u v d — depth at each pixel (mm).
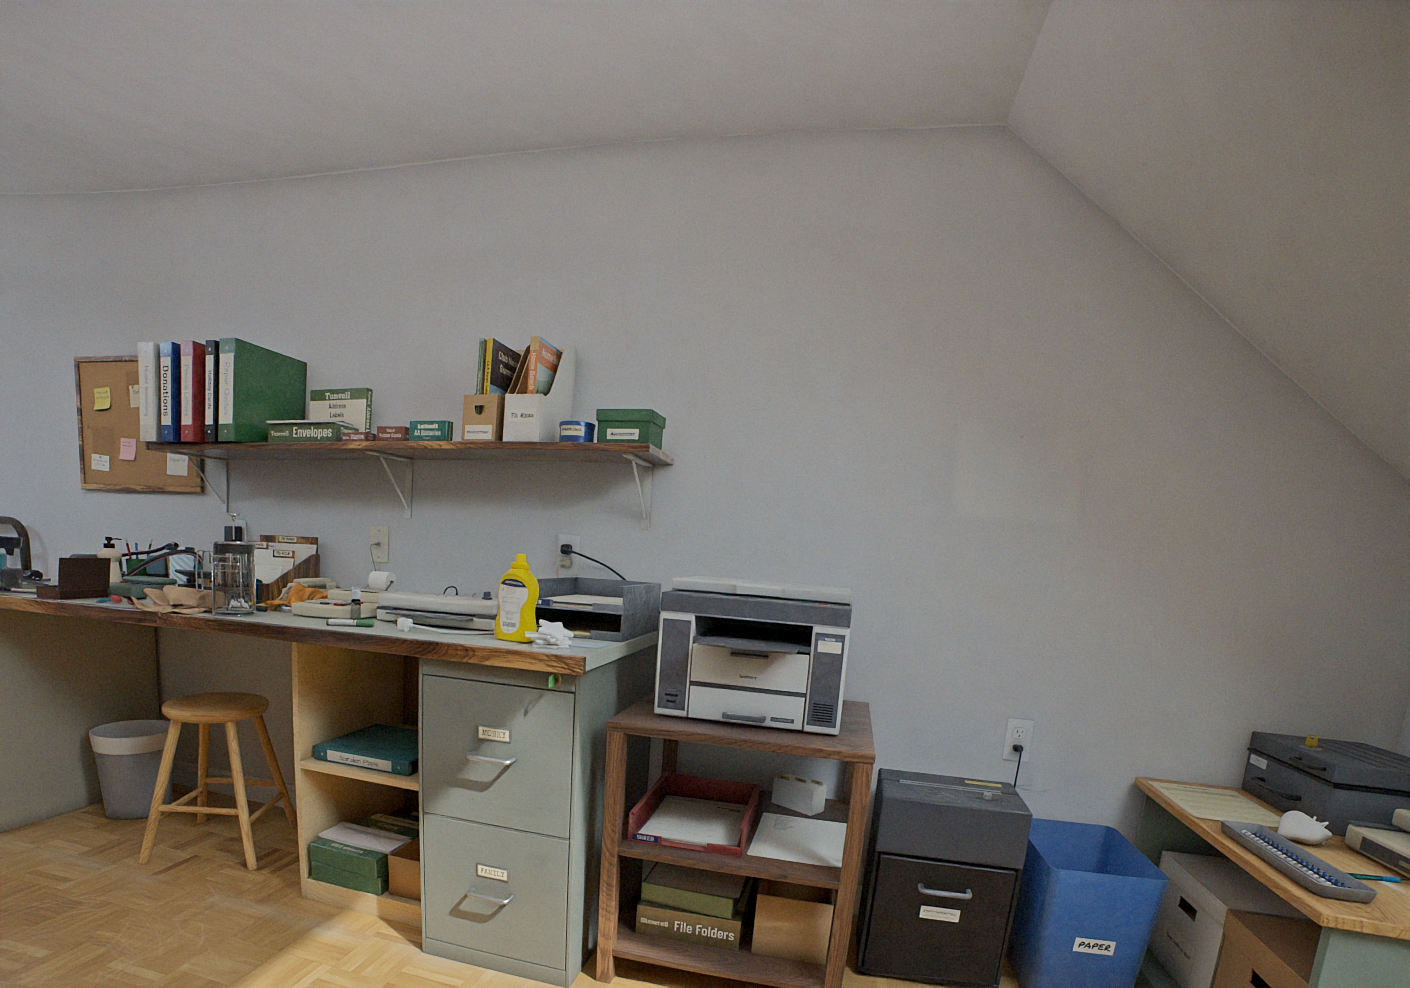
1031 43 1395
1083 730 1803
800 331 1830
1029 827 1541
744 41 1445
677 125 1767
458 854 1578
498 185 1958
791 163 1770
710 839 1593
